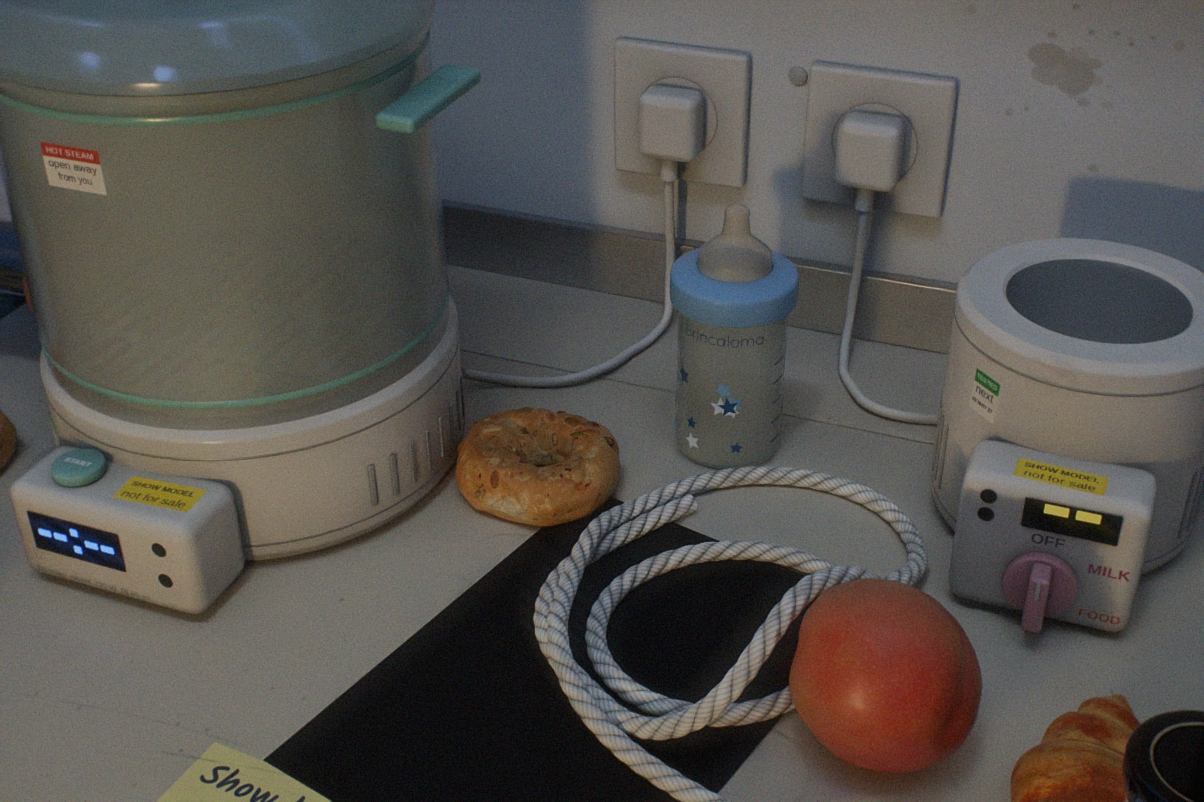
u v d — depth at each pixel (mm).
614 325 938
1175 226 822
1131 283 734
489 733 637
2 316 1048
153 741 635
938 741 578
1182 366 650
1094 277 741
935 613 584
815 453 816
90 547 693
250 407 707
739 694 597
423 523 764
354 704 652
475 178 977
